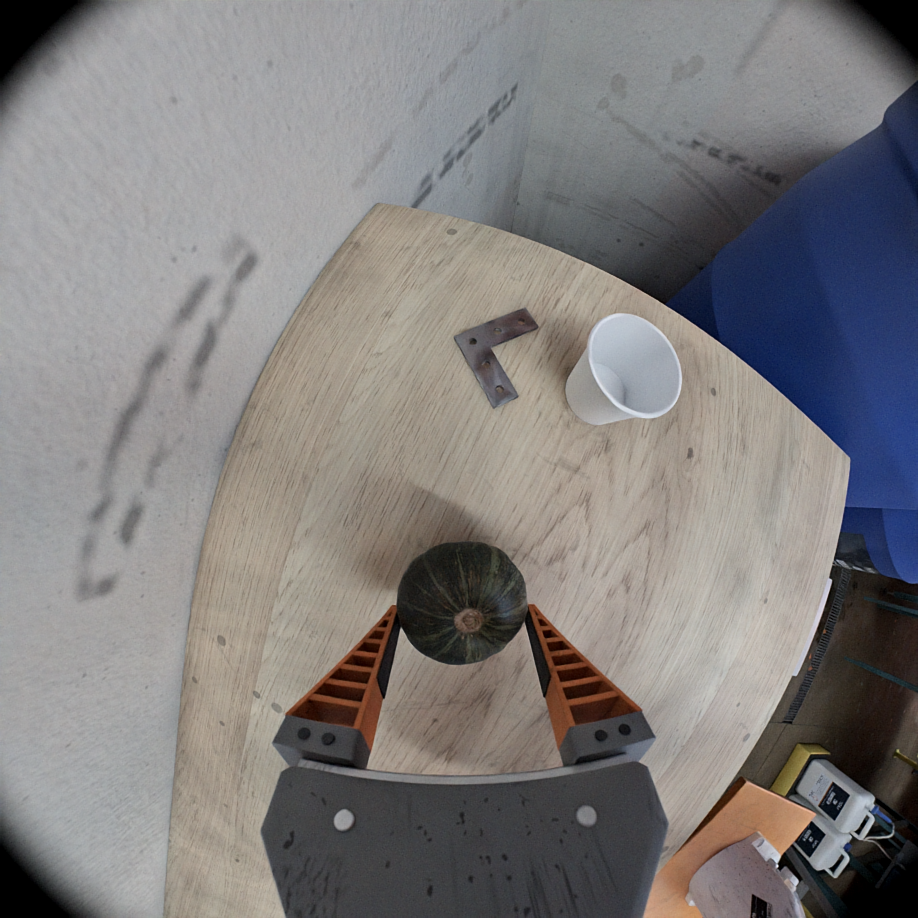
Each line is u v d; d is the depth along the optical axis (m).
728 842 0.184
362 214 0.211
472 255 0.204
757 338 0.267
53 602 0.072
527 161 0.522
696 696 0.176
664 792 0.165
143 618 0.133
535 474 0.191
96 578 0.096
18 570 0.057
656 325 0.201
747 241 0.262
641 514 0.189
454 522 0.188
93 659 0.093
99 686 0.096
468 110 0.230
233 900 0.139
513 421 0.193
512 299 0.201
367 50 0.097
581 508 0.189
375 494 0.189
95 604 0.096
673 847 0.156
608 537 0.188
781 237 0.199
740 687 0.175
